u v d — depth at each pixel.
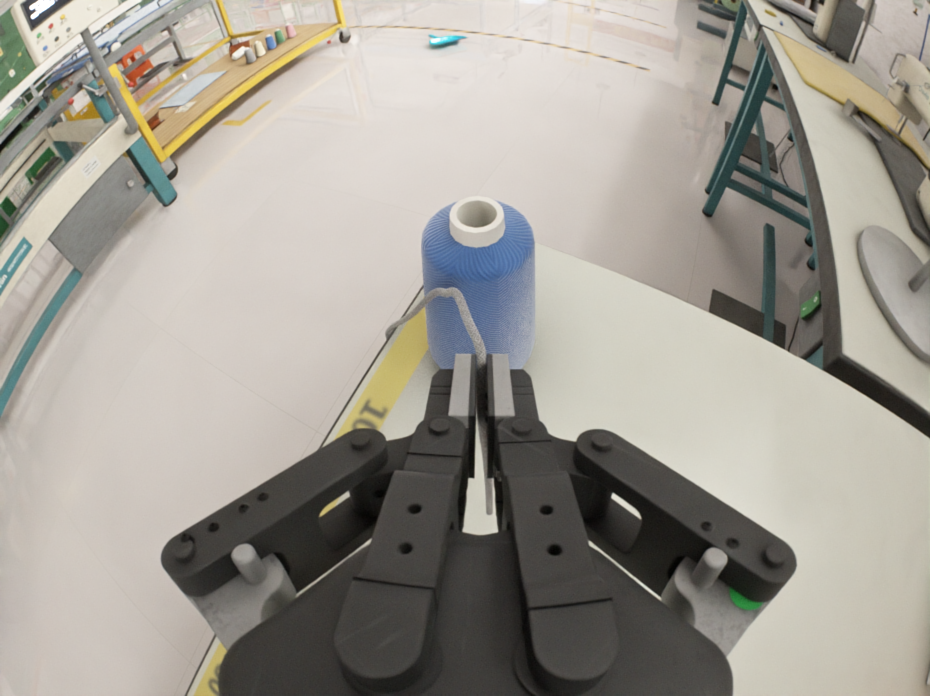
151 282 1.410
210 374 1.194
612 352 0.262
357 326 1.235
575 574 0.058
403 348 0.272
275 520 0.075
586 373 0.257
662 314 0.273
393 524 0.069
